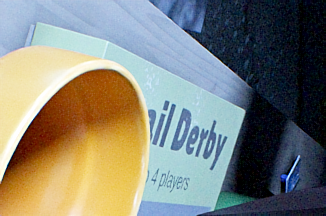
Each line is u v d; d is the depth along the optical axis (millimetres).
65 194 444
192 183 692
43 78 330
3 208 447
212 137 699
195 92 632
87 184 444
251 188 1069
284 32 3322
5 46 495
